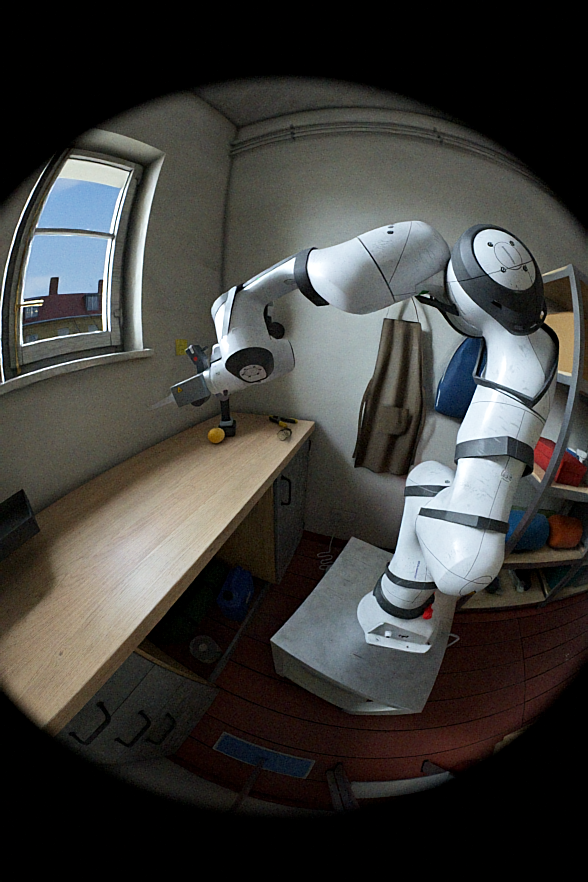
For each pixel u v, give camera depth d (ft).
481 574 0.481
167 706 0.787
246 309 1.105
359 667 0.942
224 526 1.468
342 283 0.706
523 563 1.719
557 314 0.894
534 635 1.180
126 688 0.533
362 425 3.347
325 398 3.537
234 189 2.261
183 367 3.054
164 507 1.606
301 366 3.468
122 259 1.795
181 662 2.143
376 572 1.714
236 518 1.603
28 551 0.813
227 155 1.635
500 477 0.543
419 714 1.081
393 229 0.503
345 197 1.905
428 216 1.593
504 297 0.314
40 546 0.913
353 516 4.199
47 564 0.811
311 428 3.469
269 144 1.441
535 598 1.769
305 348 3.320
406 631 0.992
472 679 1.238
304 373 3.498
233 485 1.945
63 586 0.732
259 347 1.100
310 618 1.356
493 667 1.209
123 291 2.055
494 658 1.364
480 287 0.358
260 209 2.411
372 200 1.791
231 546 3.478
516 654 1.121
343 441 3.712
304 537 4.930
